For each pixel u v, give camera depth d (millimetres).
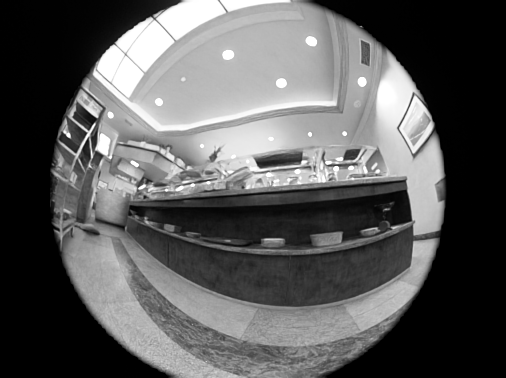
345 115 1615
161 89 1454
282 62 1151
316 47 598
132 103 1393
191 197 988
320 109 1780
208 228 1197
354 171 2562
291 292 498
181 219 1396
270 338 216
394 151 763
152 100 1640
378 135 1121
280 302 490
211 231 1171
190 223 1314
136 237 1343
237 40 745
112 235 986
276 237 930
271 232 960
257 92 1921
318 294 426
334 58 652
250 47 902
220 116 2594
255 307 517
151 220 1731
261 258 648
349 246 445
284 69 1297
